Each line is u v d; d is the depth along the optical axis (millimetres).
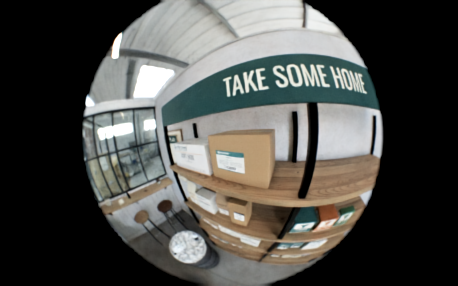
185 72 783
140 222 463
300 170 347
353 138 223
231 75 238
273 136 345
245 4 365
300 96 166
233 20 729
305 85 153
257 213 478
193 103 330
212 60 604
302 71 147
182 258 253
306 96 158
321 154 370
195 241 539
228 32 1046
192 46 1287
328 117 322
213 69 615
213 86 274
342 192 114
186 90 342
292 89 172
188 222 1295
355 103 76
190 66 731
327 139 342
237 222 407
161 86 2903
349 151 248
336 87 106
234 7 437
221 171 391
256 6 382
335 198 119
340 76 87
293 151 433
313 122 164
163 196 1344
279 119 474
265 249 332
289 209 432
